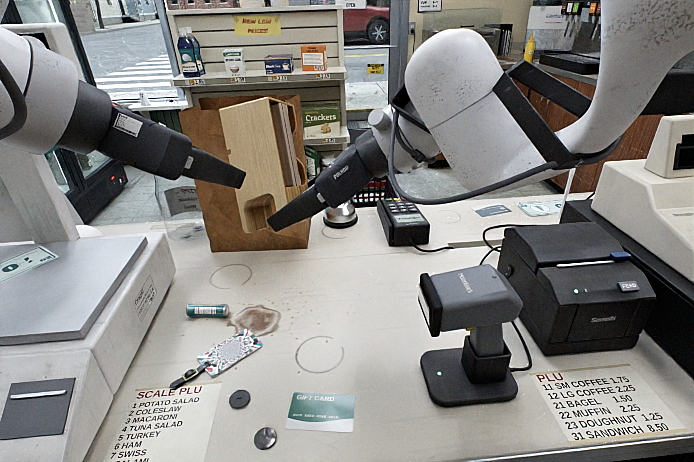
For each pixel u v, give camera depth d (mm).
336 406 524
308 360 593
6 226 867
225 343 622
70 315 514
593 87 2596
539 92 319
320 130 2162
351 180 427
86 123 295
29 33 528
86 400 470
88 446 467
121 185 3415
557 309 539
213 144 745
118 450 480
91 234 783
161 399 541
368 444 478
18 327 497
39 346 490
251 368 583
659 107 870
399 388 546
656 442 476
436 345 612
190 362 596
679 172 640
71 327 494
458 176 350
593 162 273
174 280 776
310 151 2232
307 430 496
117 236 722
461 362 564
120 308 560
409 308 686
